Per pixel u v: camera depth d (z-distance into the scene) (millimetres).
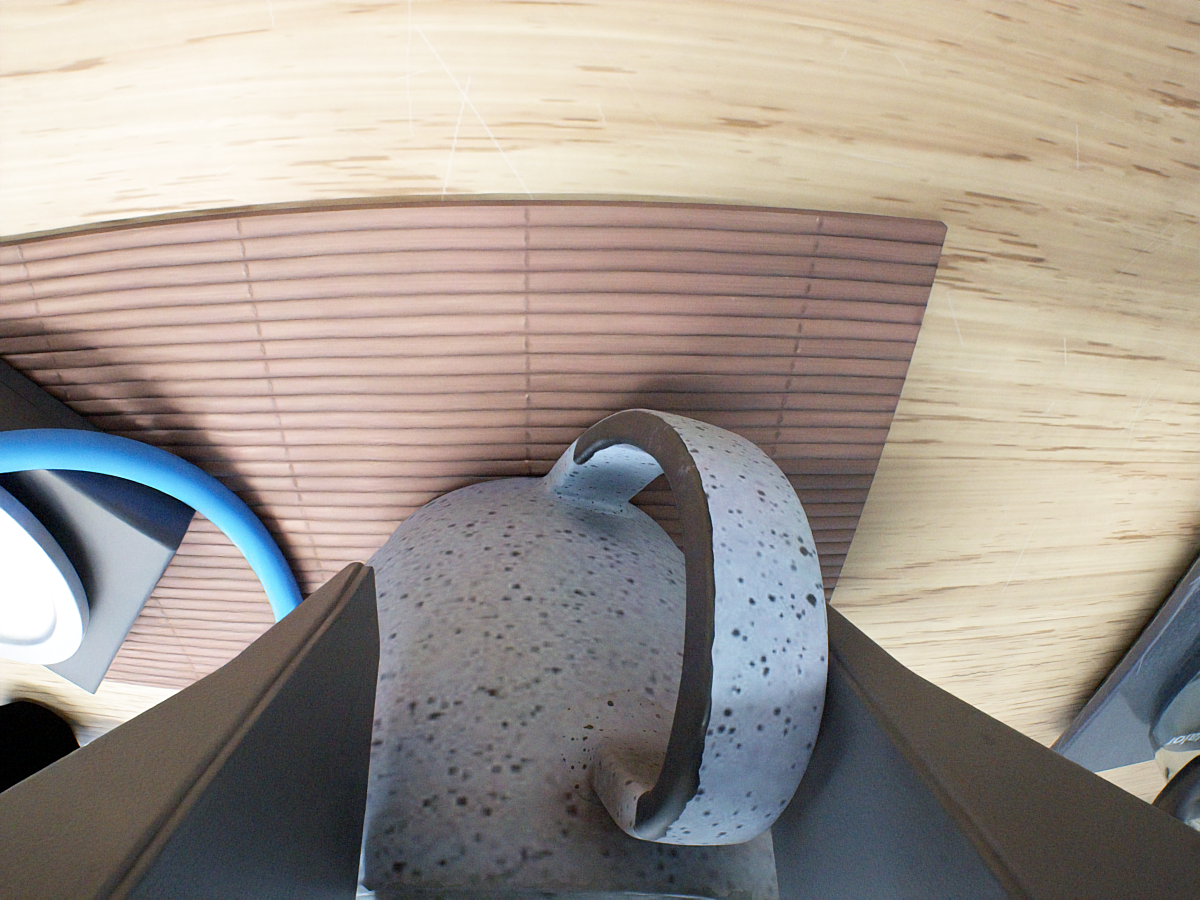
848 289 123
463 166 110
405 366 128
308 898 60
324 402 131
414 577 112
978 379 139
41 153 99
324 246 113
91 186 104
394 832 77
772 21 98
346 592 79
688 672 65
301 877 59
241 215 109
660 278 120
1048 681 214
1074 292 127
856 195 115
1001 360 136
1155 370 139
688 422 89
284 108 101
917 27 98
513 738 85
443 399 132
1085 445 152
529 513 124
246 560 155
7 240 107
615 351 128
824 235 117
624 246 117
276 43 95
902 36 99
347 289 118
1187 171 111
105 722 204
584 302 122
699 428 87
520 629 99
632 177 112
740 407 137
